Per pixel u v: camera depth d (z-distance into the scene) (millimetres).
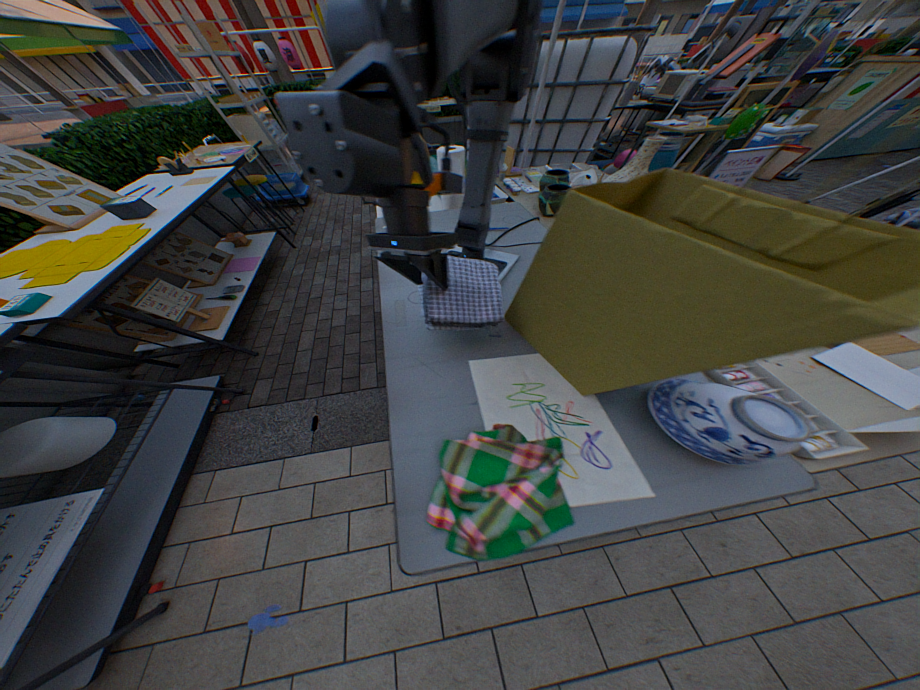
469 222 430
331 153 145
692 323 177
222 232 2087
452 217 780
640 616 638
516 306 408
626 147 3388
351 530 783
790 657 586
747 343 156
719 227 220
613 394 365
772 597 648
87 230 936
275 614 672
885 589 648
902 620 613
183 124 2009
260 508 834
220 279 1419
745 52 1697
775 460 300
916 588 647
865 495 779
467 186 382
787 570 679
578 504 280
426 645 624
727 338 164
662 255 170
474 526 247
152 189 1216
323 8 1017
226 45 2174
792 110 4072
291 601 686
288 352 1278
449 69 176
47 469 659
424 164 204
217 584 718
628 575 688
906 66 2019
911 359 417
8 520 620
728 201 206
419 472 310
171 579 728
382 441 962
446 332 462
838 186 2257
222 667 616
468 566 715
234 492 869
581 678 582
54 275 727
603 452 314
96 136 1416
